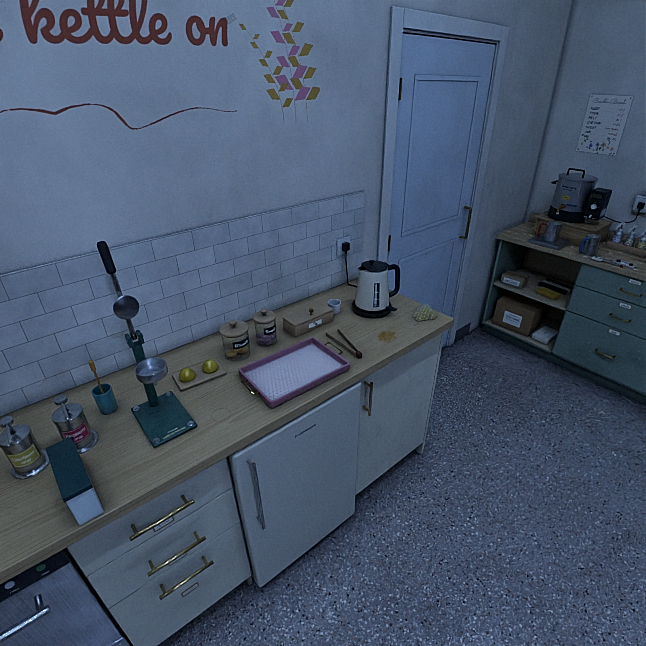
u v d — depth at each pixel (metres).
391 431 1.901
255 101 1.416
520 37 2.252
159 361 1.159
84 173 1.167
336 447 1.557
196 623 1.543
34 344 1.254
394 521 1.917
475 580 1.672
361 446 1.768
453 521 1.910
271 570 1.617
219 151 1.406
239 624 1.541
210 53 1.256
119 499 1.011
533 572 1.692
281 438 1.310
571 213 2.652
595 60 2.489
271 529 1.492
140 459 1.123
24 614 0.968
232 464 1.231
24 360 1.252
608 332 2.554
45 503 0.998
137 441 1.180
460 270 2.852
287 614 1.573
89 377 1.415
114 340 1.422
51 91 1.039
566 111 2.722
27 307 1.200
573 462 2.192
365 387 1.594
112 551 1.086
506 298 3.179
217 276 1.594
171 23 1.153
